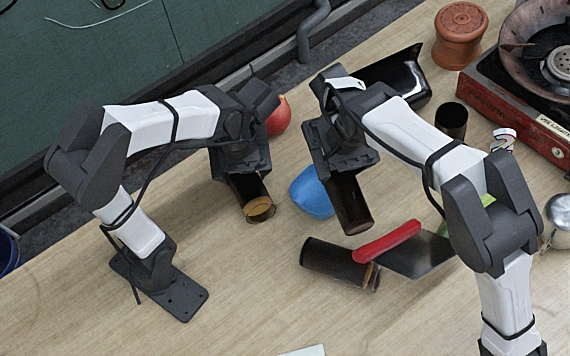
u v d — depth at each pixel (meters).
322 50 2.528
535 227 0.828
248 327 1.207
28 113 1.987
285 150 1.398
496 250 0.815
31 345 1.244
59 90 1.998
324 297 1.219
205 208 1.349
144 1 1.968
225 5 2.168
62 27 1.863
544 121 1.249
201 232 1.321
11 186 2.154
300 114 1.441
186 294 1.245
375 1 2.594
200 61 2.237
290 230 1.298
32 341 1.248
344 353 1.161
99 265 1.312
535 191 1.276
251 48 2.396
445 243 1.189
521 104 1.276
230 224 1.322
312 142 1.149
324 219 1.302
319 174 1.146
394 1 2.610
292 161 1.381
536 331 0.959
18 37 1.804
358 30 2.557
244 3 2.213
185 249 1.306
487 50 1.356
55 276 1.312
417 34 1.515
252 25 2.280
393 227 1.274
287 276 1.249
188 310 1.228
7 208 2.207
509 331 0.925
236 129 1.104
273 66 2.483
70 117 0.944
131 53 2.067
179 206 1.359
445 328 1.162
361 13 2.591
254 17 2.284
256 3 2.246
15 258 2.019
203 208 1.349
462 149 0.839
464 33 1.369
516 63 1.288
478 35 1.371
